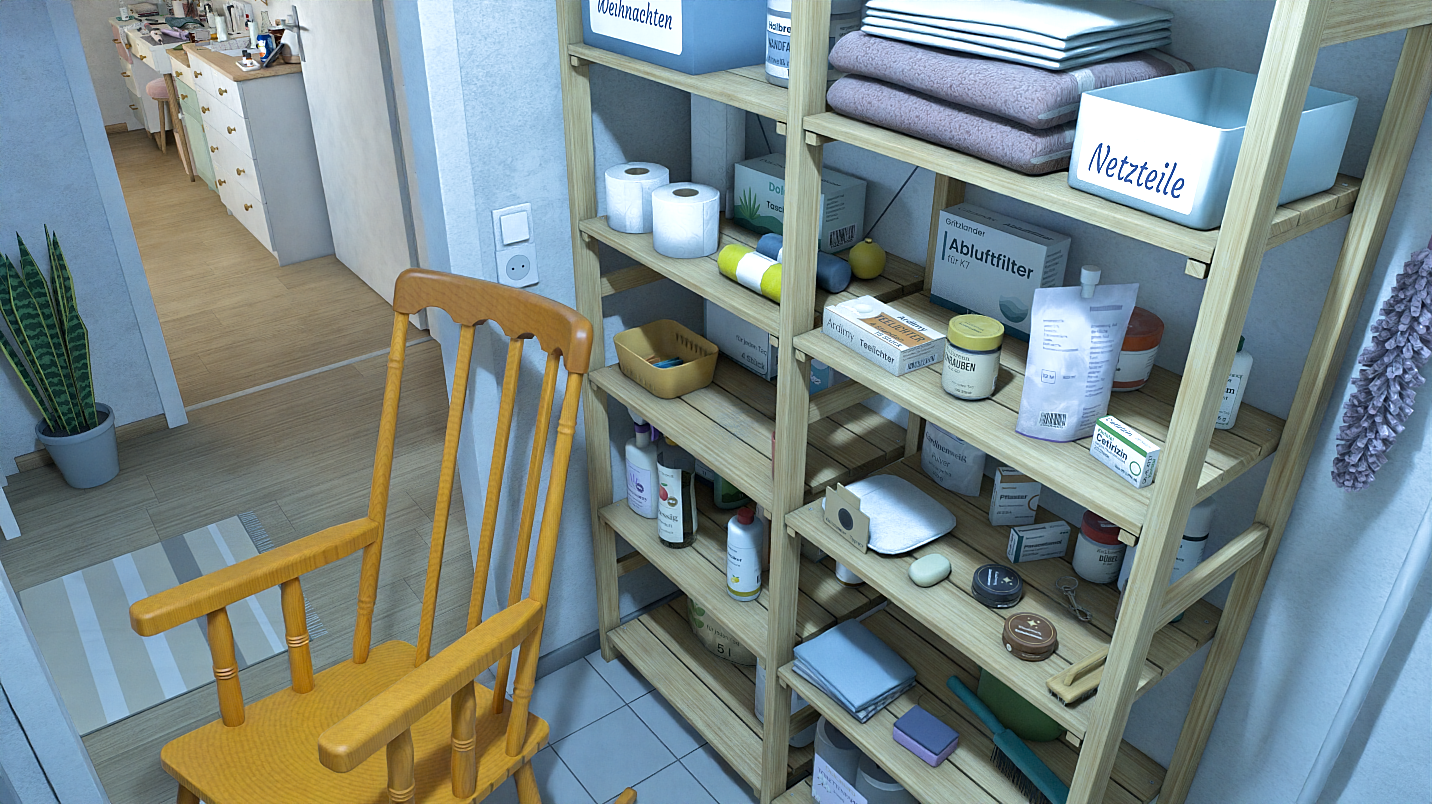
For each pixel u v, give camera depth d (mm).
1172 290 1387
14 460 3140
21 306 2755
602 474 2208
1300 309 1253
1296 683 1412
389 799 1503
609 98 1915
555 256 1985
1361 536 1275
